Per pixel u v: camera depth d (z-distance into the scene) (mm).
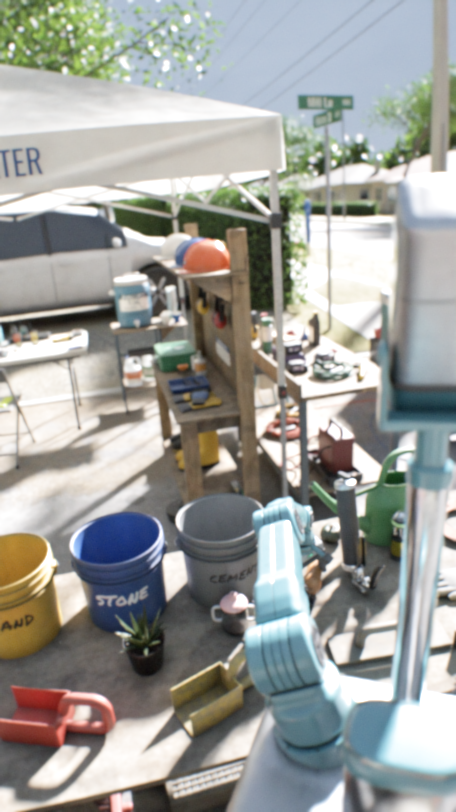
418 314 546
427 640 725
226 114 2246
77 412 4788
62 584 1605
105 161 2144
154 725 1131
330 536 1696
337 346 3696
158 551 1390
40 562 1475
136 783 1004
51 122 2213
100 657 1325
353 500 1487
